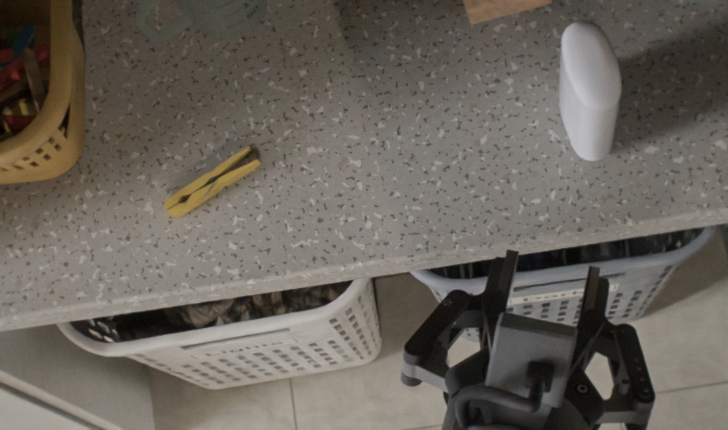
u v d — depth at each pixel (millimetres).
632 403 792
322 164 1069
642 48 1065
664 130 1048
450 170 1057
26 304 1066
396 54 1084
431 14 1089
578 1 1079
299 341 1627
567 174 1048
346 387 1936
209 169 1077
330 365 1886
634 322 1917
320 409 1932
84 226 1076
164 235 1068
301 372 1909
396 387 1929
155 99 1095
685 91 1054
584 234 1039
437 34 1084
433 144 1064
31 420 1616
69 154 1061
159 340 1461
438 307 832
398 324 1949
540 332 685
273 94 1086
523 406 649
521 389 694
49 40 1111
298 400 1938
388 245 1048
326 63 1088
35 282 1069
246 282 1054
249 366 1771
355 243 1051
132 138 1089
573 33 950
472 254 1053
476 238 1043
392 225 1052
